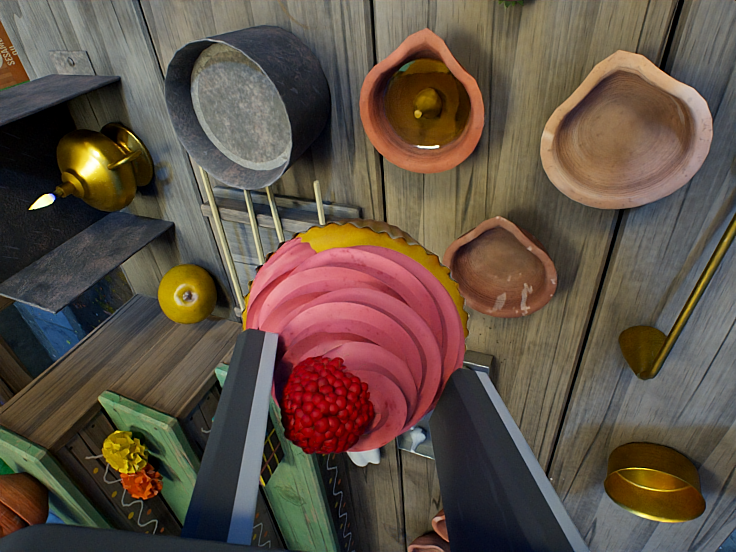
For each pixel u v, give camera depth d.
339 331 0.105
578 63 0.262
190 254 0.527
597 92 0.252
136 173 0.467
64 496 0.474
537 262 0.330
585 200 0.272
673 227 0.291
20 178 0.442
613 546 0.509
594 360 0.376
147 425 0.468
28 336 3.311
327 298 0.113
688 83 0.246
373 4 0.292
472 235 0.318
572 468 0.463
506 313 0.345
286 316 0.118
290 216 0.396
